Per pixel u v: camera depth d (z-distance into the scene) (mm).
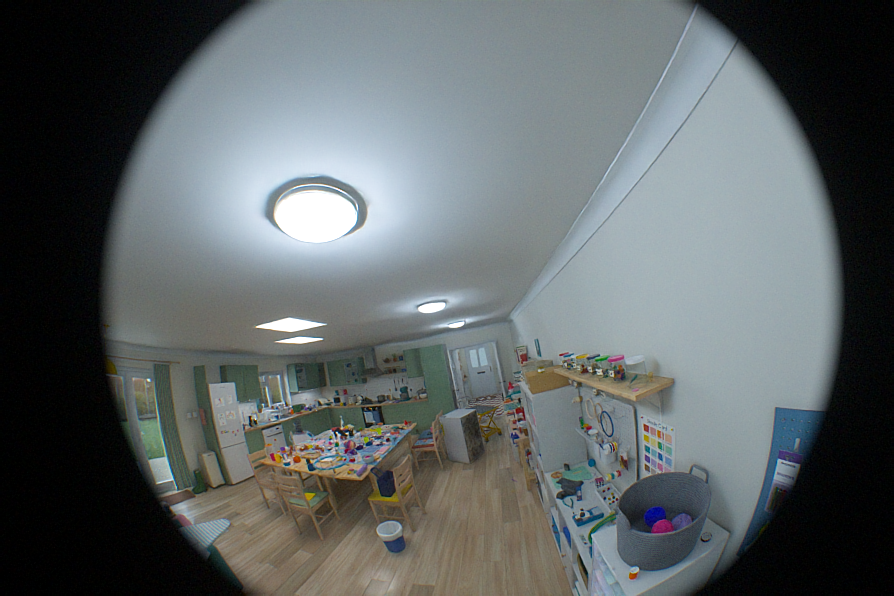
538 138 561
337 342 4101
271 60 173
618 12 166
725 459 335
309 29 155
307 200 545
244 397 3093
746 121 174
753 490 178
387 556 1268
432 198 770
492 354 8838
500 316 4782
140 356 1079
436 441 3566
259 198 491
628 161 639
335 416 5366
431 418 5242
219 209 436
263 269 880
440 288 1909
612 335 1118
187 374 2032
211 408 2076
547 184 792
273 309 1462
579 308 1516
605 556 390
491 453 3583
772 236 220
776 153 136
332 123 380
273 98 251
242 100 211
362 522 1793
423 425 5223
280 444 3381
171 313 849
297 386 4826
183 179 260
